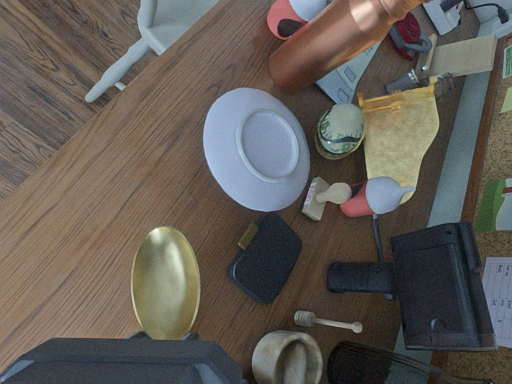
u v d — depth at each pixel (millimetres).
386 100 593
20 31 1012
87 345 174
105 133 373
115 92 1145
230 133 405
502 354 470
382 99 596
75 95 1069
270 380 376
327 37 437
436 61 831
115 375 148
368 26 404
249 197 415
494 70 897
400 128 584
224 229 439
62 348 169
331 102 609
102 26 1157
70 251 334
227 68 486
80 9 1124
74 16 1109
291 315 478
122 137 383
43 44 1041
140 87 405
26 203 320
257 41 529
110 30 1171
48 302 317
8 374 160
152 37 764
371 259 600
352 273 493
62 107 1042
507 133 728
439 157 814
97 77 1118
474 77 972
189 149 429
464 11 1076
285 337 398
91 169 358
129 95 396
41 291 315
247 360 426
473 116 863
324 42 443
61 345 173
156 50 785
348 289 493
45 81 1027
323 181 536
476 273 379
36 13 1046
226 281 428
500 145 720
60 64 1059
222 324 415
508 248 561
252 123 425
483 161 724
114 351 167
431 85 537
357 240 587
